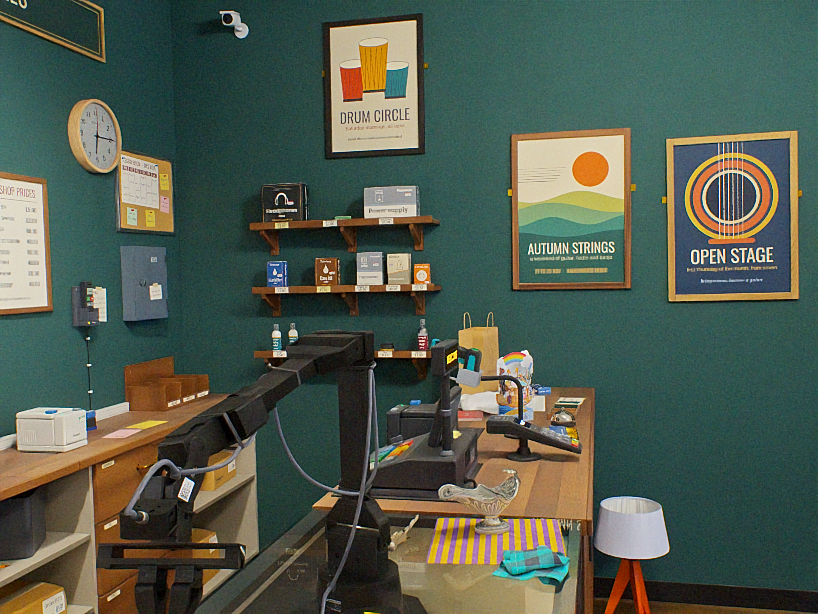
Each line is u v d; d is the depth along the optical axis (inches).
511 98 138.95
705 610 132.94
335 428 149.91
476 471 81.57
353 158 146.35
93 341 128.83
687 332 133.98
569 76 136.42
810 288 129.10
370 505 46.17
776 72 128.65
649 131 133.77
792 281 128.89
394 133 143.86
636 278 135.50
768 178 129.39
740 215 130.69
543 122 137.86
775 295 129.61
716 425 133.64
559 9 136.24
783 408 131.00
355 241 146.51
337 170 147.20
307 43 147.32
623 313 136.31
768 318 130.84
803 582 131.65
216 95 152.20
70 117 123.42
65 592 105.44
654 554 121.77
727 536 134.13
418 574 69.31
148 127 145.47
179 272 155.61
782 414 131.09
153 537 29.42
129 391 136.81
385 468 73.25
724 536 134.25
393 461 73.94
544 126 137.85
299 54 147.80
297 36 147.72
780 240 129.44
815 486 130.45
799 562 131.64
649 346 135.56
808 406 130.08
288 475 152.70
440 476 72.04
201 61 152.58
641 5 133.05
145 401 136.17
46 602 98.70
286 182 149.72
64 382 121.71
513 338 141.03
